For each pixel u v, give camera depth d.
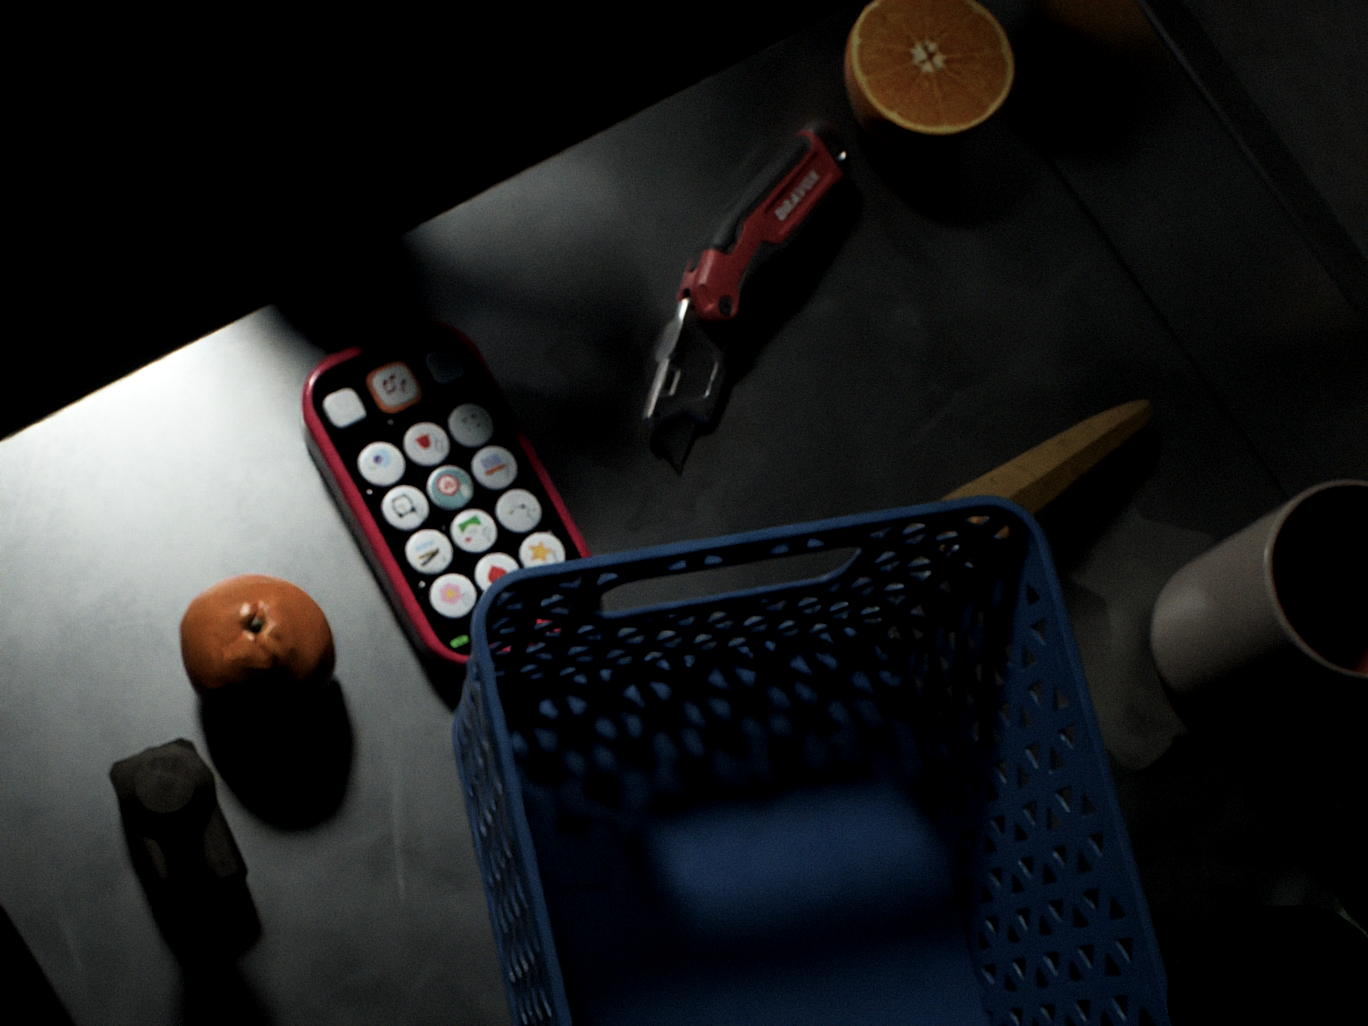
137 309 1.489
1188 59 0.559
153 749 0.481
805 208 0.598
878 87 0.598
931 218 0.627
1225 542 0.570
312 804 0.557
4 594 0.556
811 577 0.595
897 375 0.614
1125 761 0.599
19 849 0.542
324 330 0.587
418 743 0.566
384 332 0.568
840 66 0.633
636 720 0.570
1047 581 0.481
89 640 0.557
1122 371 0.627
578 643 0.532
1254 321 0.593
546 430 0.592
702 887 0.563
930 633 0.557
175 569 0.565
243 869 0.530
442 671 0.565
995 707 0.525
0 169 1.495
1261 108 0.560
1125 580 0.612
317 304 0.588
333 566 0.572
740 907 0.564
